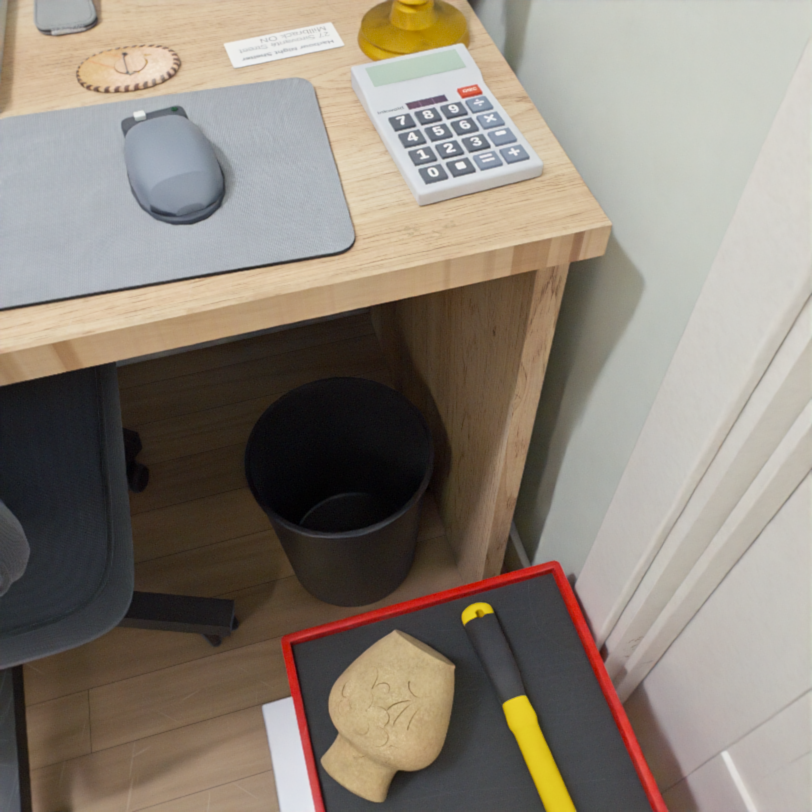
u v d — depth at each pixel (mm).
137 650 1088
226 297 463
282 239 485
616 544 709
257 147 539
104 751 1012
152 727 1028
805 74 358
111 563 679
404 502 1165
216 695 1051
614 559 723
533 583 832
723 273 455
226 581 1145
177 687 1058
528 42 680
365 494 1219
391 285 487
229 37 628
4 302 457
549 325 616
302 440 1082
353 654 791
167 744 1016
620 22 529
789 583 599
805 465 529
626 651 844
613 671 902
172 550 1175
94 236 489
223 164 528
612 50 547
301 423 1057
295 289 468
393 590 1127
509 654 764
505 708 737
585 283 681
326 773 727
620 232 597
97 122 557
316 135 546
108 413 780
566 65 620
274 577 1148
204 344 1394
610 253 622
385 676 671
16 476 719
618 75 547
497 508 851
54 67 605
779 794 692
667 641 813
